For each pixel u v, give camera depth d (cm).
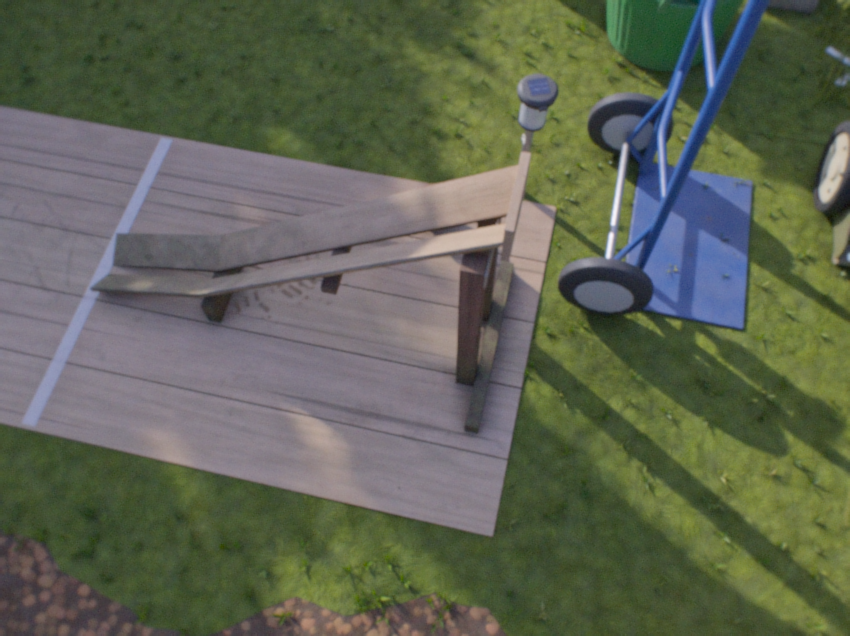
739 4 191.2
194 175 194.2
